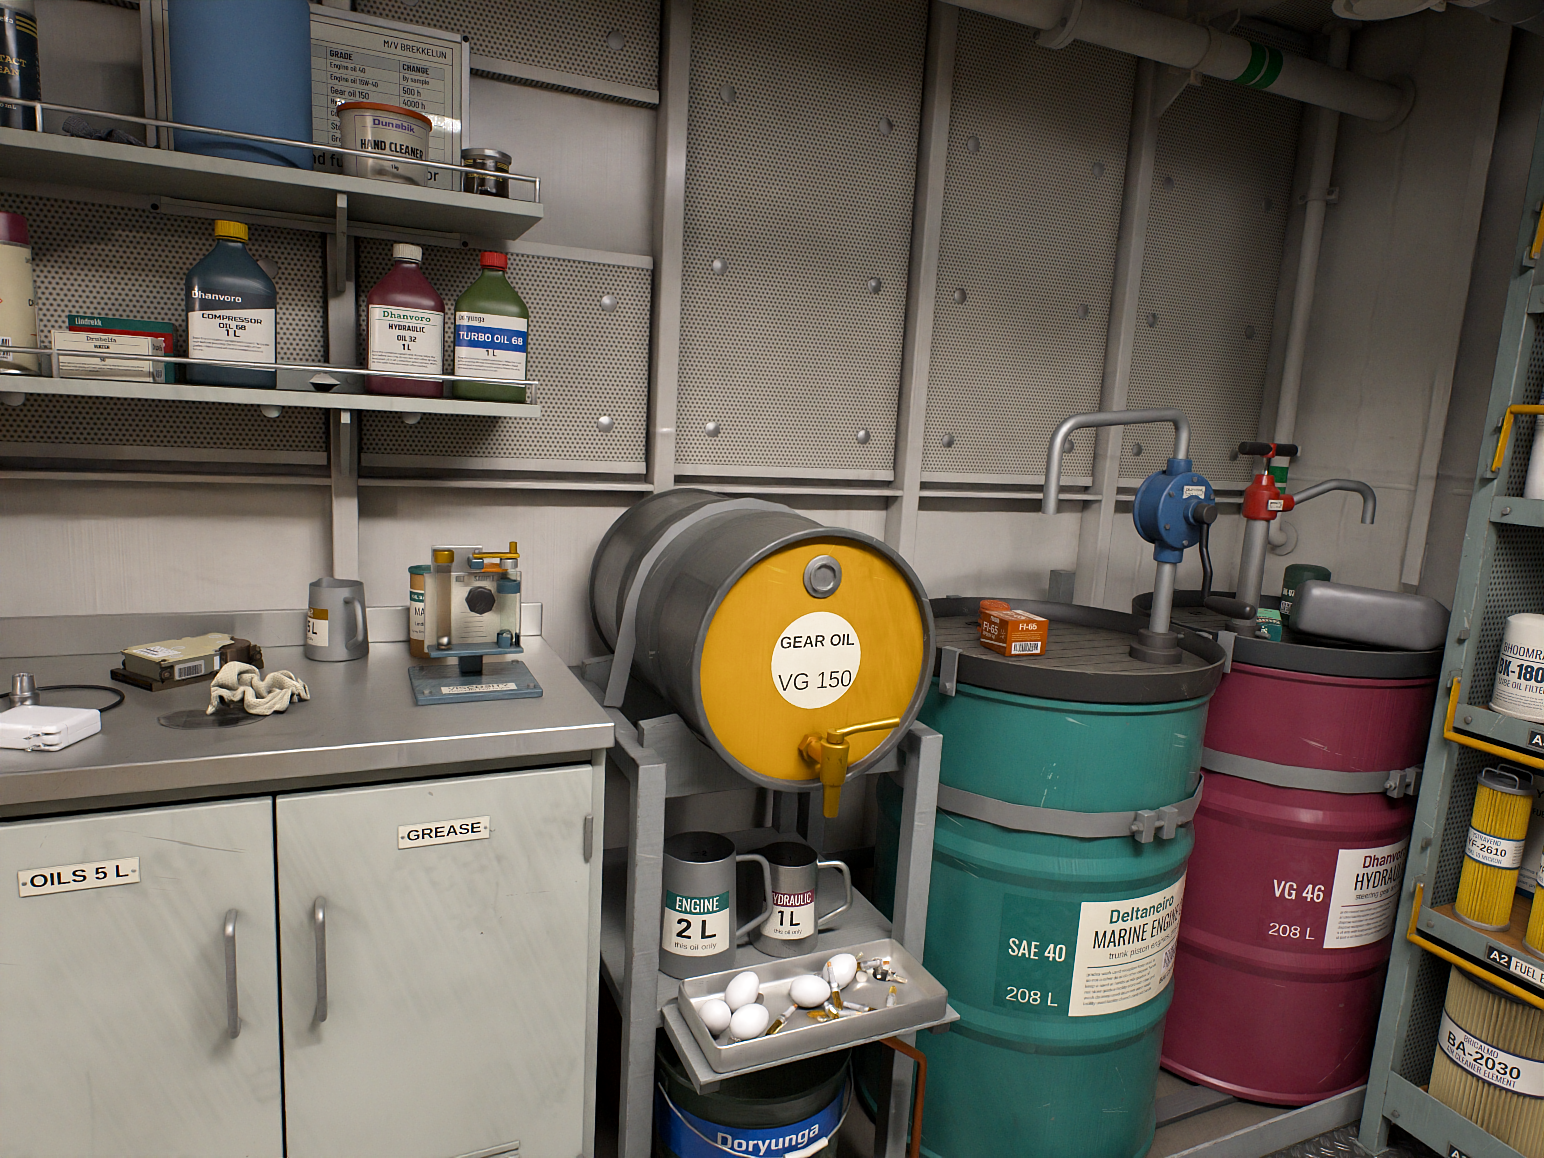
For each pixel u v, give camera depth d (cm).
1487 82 195.1
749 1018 129.3
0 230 118.8
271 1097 119.4
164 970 111.8
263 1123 119.6
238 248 134.2
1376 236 221.4
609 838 197.3
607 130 173.0
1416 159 212.9
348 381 154.9
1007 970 160.2
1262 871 186.1
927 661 141.8
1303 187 237.7
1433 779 171.2
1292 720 180.6
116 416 147.7
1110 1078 164.4
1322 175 226.2
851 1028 131.6
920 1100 153.9
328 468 163.8
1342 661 175.6
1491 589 168.8
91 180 132.7
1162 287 228.3
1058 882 155.7
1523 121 193.8
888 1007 133.9
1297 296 231.8
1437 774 170.6
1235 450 247.1
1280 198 238.8
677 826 203.3
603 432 179.2
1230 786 187.3
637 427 181.7
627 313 177.2
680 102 170.6
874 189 193.2
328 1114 122.7
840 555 133.9
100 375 125.9
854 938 159.4
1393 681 177.6
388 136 134.4
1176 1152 179.4
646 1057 138.1
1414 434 214.4
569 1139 137.8
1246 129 230.5
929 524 216.3
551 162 170.0
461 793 122.6
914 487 204.7
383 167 135.0
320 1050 120.9
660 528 159.6
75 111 116.8
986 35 197.6
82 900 107.1
